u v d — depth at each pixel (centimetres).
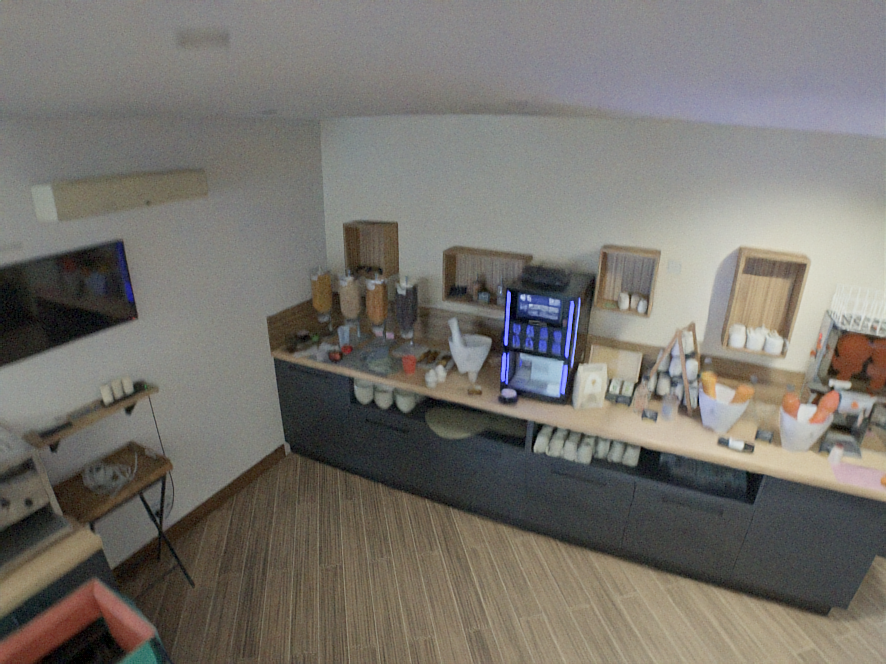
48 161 204.6
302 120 348.1
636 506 282.3
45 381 222.3
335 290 415.3
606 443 291.4
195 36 69.7
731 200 268.0
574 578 291.2
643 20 60.2
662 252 295.3
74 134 212.2
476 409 347.2
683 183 276.2
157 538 297.2
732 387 302.1
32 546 178.4
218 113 252.8
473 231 344.5
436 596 279.4
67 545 185.5
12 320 199.4
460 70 114.3
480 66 107.3
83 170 219.9
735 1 48.7
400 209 362.6
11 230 196.8
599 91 146.3
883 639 240.1
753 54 74.2
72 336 225.8
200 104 191.5
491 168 322.9
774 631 250.2
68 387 233.4
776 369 286.4
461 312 369.4
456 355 331.6
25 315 204.1
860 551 232.7
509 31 71.4
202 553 302.2
